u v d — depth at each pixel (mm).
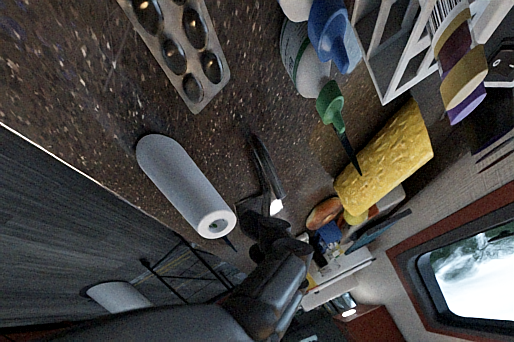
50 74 88
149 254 1422
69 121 105
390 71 131
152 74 103
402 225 618
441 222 493
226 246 345
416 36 104
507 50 140
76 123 107
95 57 89
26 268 1016
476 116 193
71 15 77
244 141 166
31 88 89
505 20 127
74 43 83
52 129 105
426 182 443
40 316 1511
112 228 1036
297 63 115
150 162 134
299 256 62
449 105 115
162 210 196
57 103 97
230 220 168
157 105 116
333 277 800
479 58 99
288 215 346
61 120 103
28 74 85
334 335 3091
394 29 123
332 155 243
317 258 584
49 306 1442
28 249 917
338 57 92
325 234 512
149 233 1210
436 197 465
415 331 1077
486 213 396
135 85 104
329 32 87
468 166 372
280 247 63
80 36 83
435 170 410
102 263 1267
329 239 517
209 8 92
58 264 1095
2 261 912
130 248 1259
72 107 101
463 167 379
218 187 202
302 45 109
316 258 586
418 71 127
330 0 81
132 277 1617
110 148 125
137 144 129
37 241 901
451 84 107
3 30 74
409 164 239
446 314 810
